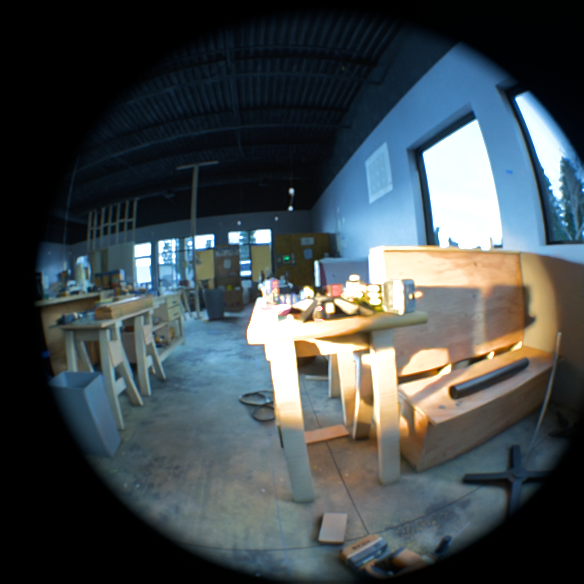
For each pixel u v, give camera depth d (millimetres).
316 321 888
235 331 4542
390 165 3497
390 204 3700
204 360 2916
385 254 1335
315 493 934
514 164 1423
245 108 4307
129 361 2301
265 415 1699
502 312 1511
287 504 856
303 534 673
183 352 3223
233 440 1362
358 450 1262
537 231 1366
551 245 1347
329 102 4484
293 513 799
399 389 1261
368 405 1291
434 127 2313
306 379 2338
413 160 3026
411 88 2448
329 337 1060
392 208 3657
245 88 3618
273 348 970
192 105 3725
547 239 1378
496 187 1698
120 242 8435
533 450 835
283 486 982
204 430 1438
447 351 1399
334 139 6059
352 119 4641
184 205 8990
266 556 535
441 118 2130
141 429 1292
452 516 644
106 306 1310
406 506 781
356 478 1027
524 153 1314
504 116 1319
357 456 1208
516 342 1636
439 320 1391
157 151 5169
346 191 5626
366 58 2931
